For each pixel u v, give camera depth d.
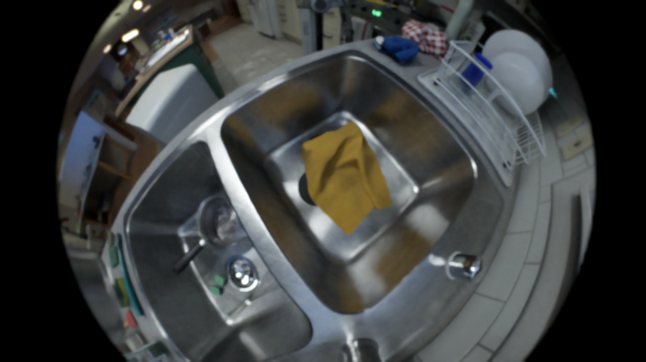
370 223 0.380
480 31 0.292
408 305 0.148
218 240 0.343
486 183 0.203
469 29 0.336
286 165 0.430
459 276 0.133
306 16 0.569
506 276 0.102
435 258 0.168
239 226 0.323
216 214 0.377
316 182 0.377
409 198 0.399
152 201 0.222
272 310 0.295
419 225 0.263
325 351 0.127
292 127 0.408
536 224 0.095
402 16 0.576
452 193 0.253
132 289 0.108
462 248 0.170
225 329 0.243
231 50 1.943
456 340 0.087
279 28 1.782
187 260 0.261
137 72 0.503
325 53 0.311
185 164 0.249
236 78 1.598
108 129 0.664
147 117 0.322
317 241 0.363
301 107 0.367
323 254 0.346
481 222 0.180
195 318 0.200
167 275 0.219
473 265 0.117
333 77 0.343
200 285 0.300
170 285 0.207
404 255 0.214
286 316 0.243
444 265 0.164
